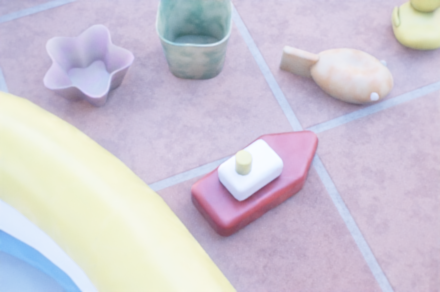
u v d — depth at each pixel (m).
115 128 0.828
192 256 0.499
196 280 0.486
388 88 0.824
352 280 0.734
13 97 0.578
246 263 0.743
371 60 0.826
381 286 0.731
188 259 0.496
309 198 0.783
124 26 0.908
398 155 0.811
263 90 0.857
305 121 0.835
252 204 0.741
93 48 0.864
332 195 0.785
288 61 0.846
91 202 0.513
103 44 0.861
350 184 0.792
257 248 0.752
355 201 0.781
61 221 0.520
